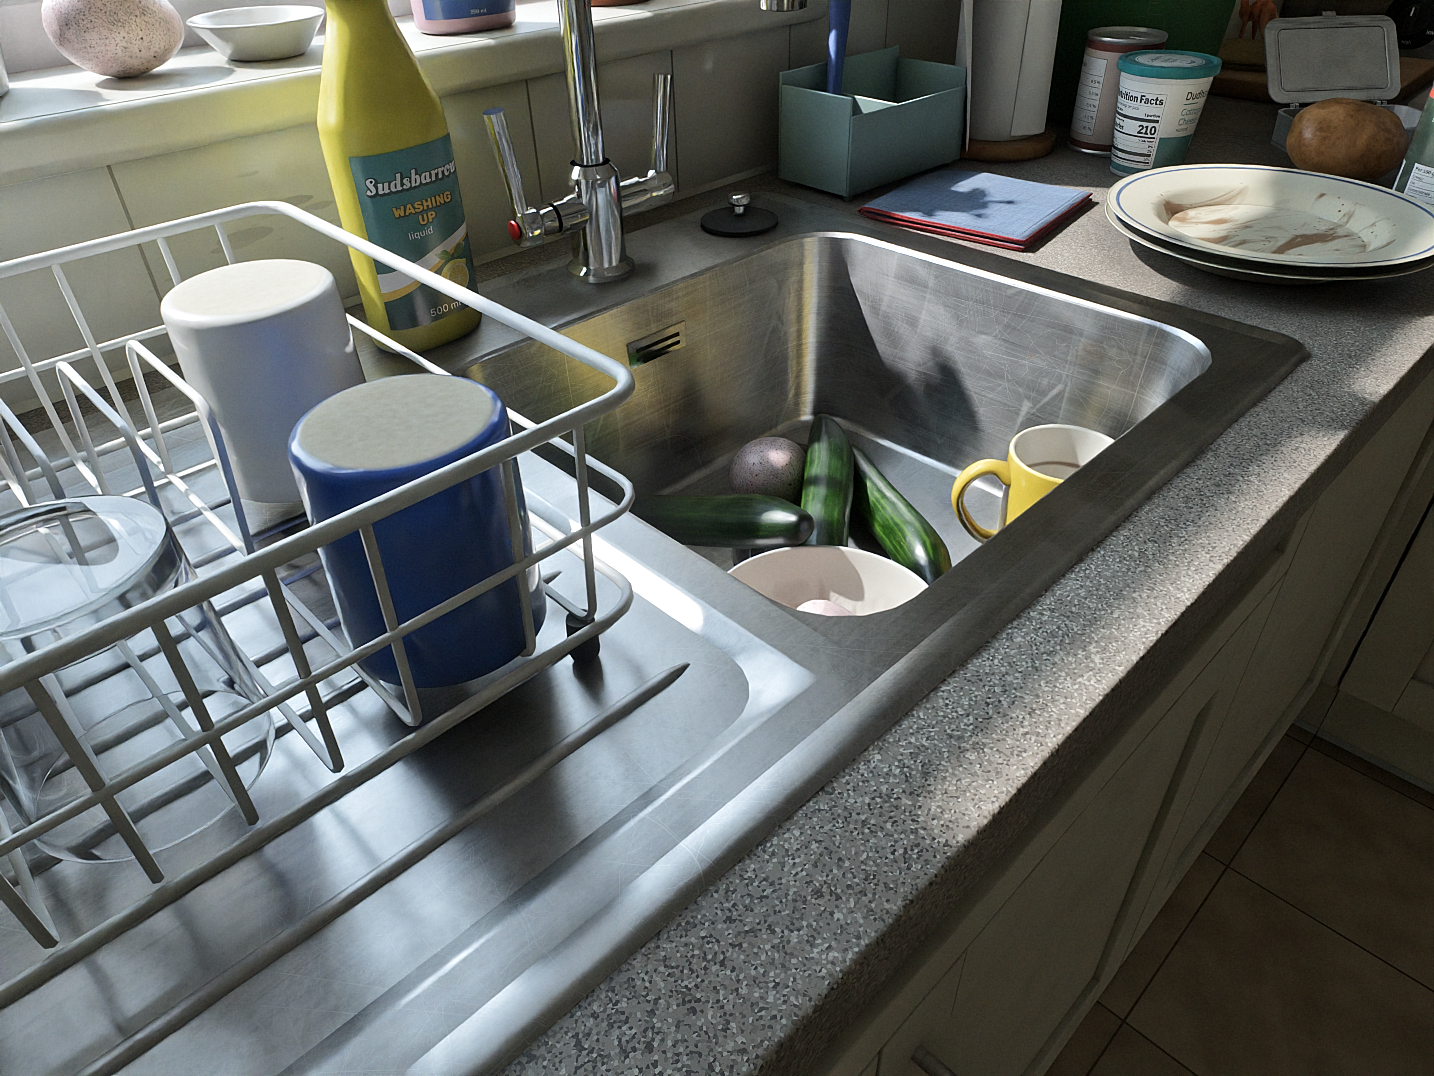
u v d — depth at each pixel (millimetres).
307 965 302
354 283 711
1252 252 677
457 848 335
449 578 336
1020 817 362
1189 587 432
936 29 1063
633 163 846
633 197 727
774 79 923
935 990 478
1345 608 1244
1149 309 668
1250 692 874
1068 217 826
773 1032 277
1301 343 618
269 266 458
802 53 935
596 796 351
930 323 782
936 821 334
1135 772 624
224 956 305
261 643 423
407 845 336
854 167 859
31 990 297
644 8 799
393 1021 280
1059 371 716
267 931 311
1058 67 1053
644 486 787
